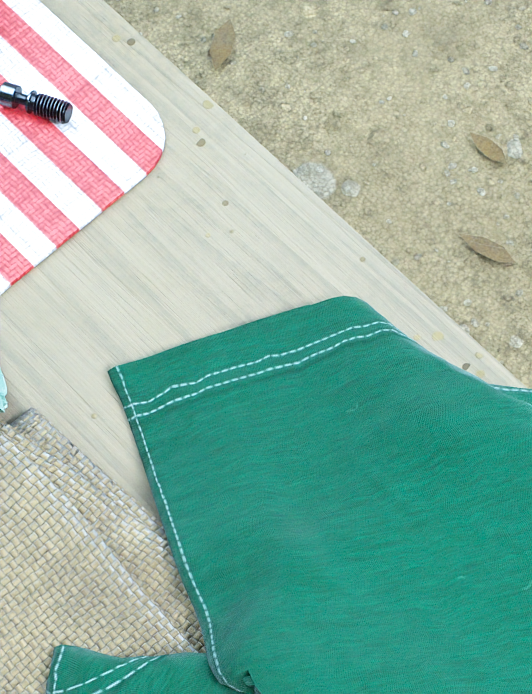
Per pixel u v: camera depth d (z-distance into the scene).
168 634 0.523
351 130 1.491
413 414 0.537
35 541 0.534
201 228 0.594
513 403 0.535
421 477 0.530
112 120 0.607
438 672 0.493
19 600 0.528
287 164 1.482
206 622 0.519
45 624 0.526
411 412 0.538
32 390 0.576
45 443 0.559
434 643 0.501
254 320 0.582
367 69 1.512
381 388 0.549
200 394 0.565
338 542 0.521
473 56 1.512
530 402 0.564
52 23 0.621
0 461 0.544
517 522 0.520
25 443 0.550
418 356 0.552
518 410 0.533
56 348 0.581
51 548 0.533
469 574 0.514
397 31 1.524
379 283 0.585
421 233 1.457
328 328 0.568
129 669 0.509
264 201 0.597
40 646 0.524
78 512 0.537
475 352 0.576
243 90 1.507
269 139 1.491
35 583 0.529
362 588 0.513
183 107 0.610
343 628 0.503
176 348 0.573
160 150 0.603
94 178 0.600
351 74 1.511
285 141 1.490
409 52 1.517
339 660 0.494
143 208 0.597
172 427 0.563
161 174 0.602
